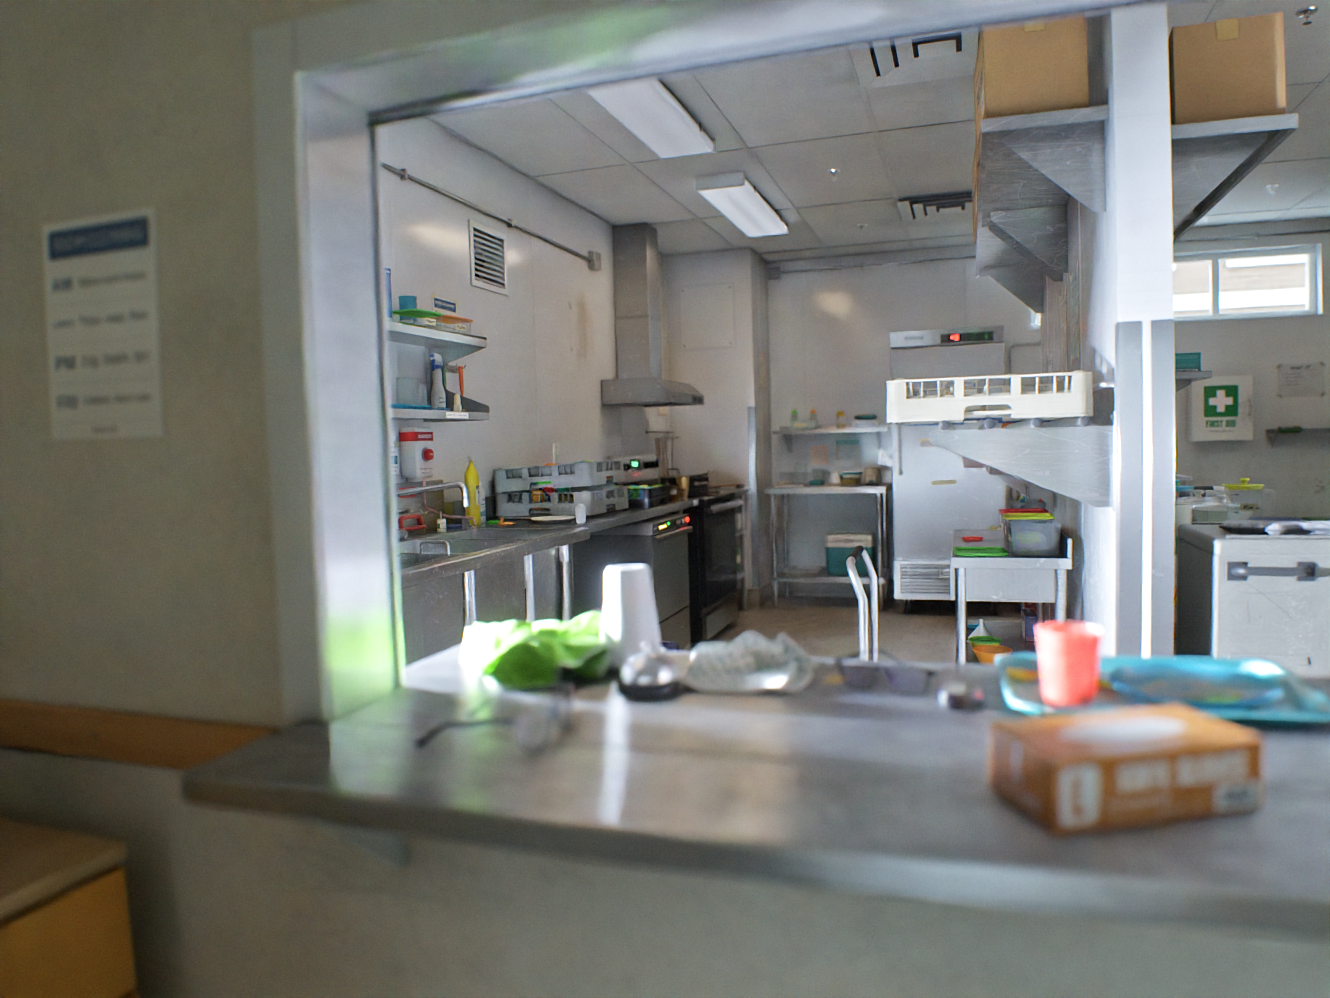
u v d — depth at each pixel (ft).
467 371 13.414
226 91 3.576
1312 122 13.237
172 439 3.778
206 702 3.815
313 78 3.456
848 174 15.731
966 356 19.619
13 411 4.082
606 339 18.602
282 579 3.582
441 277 12.757
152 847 3.981
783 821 2.518
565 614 11.405
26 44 3.922
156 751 3.859
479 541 10.759
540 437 15.695
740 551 21.839
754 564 21.974
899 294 22.376
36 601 4.113
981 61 7.669
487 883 3.427
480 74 3.492
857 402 22.878
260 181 3.493
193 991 3.967
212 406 3.697
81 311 3.899
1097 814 2.369
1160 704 3.372
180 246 3.699
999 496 19.594
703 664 4.077
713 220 18.807
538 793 2.779
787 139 13.803
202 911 3.911
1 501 4.147
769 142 13.923
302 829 3.695
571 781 2.873
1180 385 9.287
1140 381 6.898
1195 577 7.540
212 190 3.628
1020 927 2.815
